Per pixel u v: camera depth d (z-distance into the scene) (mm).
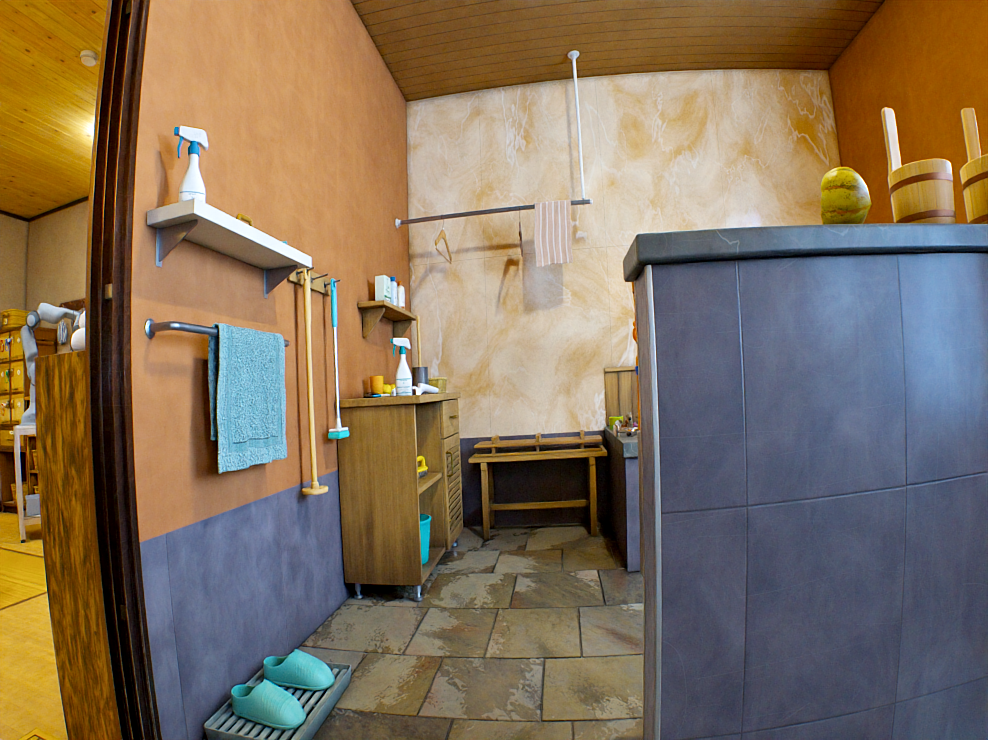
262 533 1696
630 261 807
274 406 1649
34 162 3393
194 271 1390
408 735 1347
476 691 1562
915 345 691
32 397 3234
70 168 3651
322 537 2159
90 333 1096
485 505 3269
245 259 1626
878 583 693
